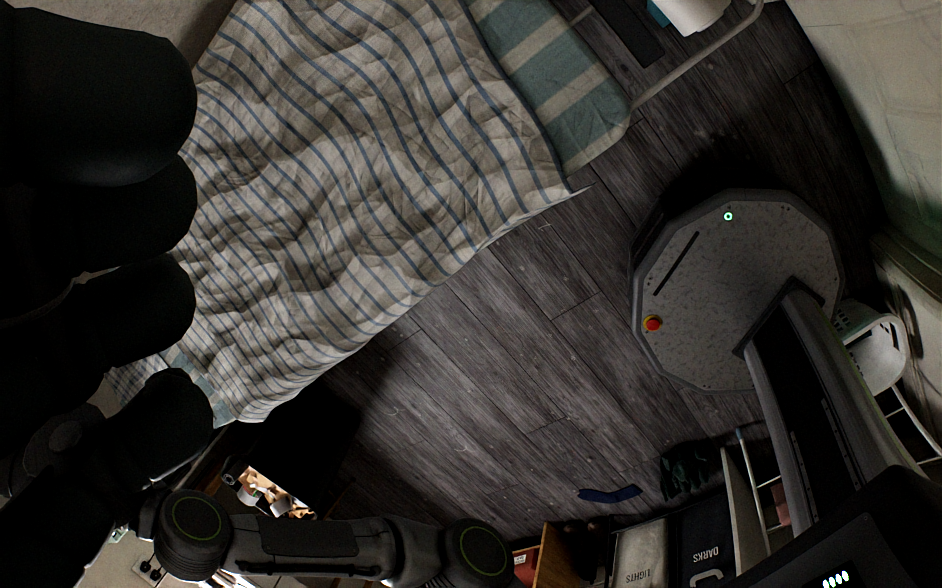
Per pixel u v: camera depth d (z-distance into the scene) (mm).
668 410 1524
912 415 969
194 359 640
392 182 428
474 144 393
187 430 68
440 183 417
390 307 496
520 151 384
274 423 1628
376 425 1912
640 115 1112
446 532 508
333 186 444
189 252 537
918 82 573
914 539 281
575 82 348
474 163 401
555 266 1374
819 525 380
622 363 1477
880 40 597
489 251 1403
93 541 51
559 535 1980
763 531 1157
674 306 1061
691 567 1368
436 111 386
